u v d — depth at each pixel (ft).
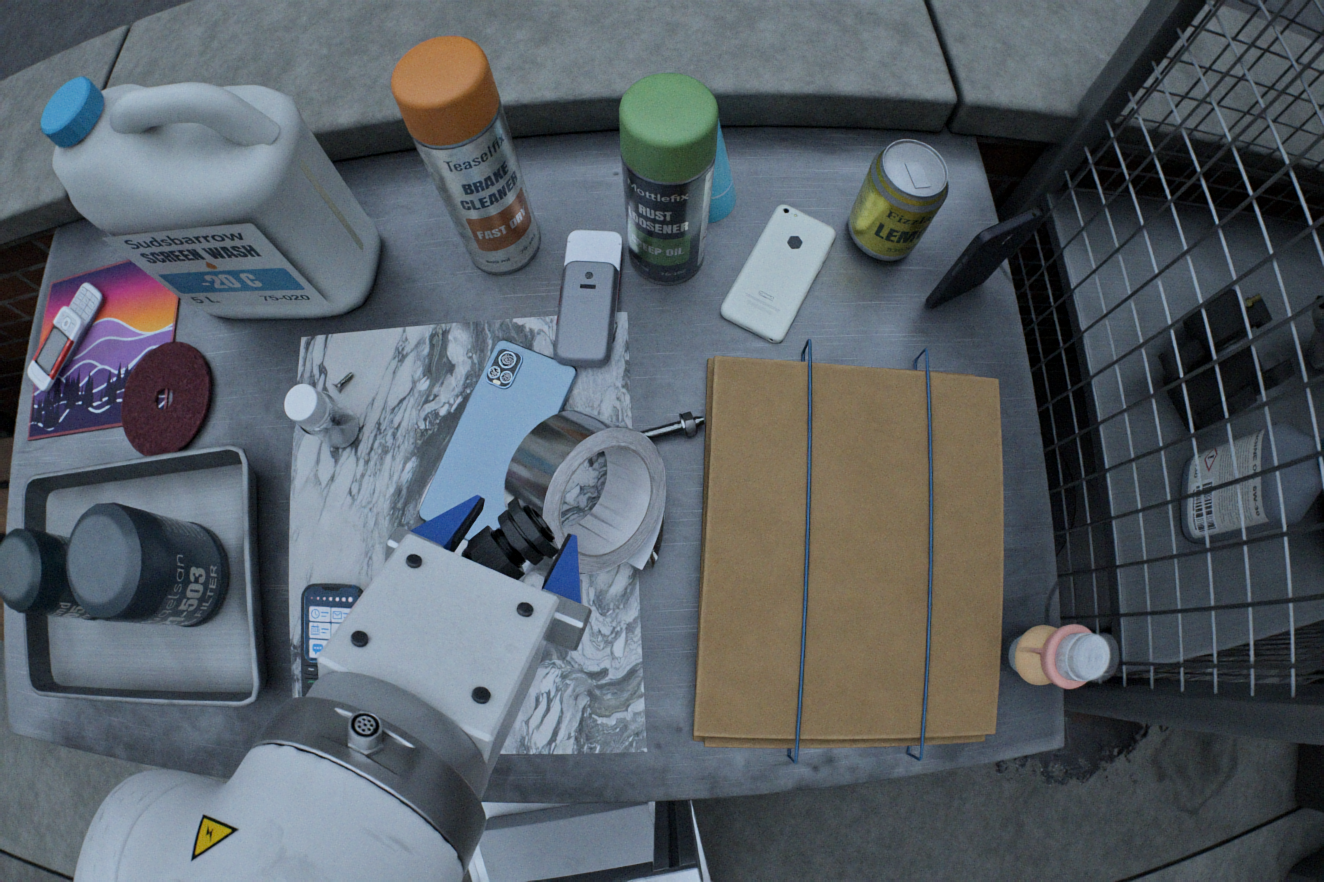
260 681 1.762
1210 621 2.118
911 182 1.790
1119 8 2.195
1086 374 2.349
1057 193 2.478
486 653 0.804
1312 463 1.572
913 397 1.941
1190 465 2.188
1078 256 2.419
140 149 1.325
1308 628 2.654
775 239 2.120
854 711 1.765
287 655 1.893
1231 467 1.930
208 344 2.100
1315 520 2.187
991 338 2.085
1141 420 2.282
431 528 1.014
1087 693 2.230
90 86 1.201
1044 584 1.925
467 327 2.094
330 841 0.534
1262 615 2.114
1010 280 2.128
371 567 1.946
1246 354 2.264
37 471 2.012
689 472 2.003
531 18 2.126
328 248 1.800
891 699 1.770
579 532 1.857
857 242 2.094
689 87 1.485
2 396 4.169
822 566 1.847
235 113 1.315
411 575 0.857
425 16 2.142
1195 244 1.639
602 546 1.790
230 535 1.954
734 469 1.902
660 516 1.857
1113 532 2.203
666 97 1.479
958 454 1.906
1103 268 2.410
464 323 2.097
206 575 1.803
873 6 2.141
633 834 3.607
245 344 2.098
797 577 1.841
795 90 2.059
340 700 0.679
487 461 1.981
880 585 1.834
